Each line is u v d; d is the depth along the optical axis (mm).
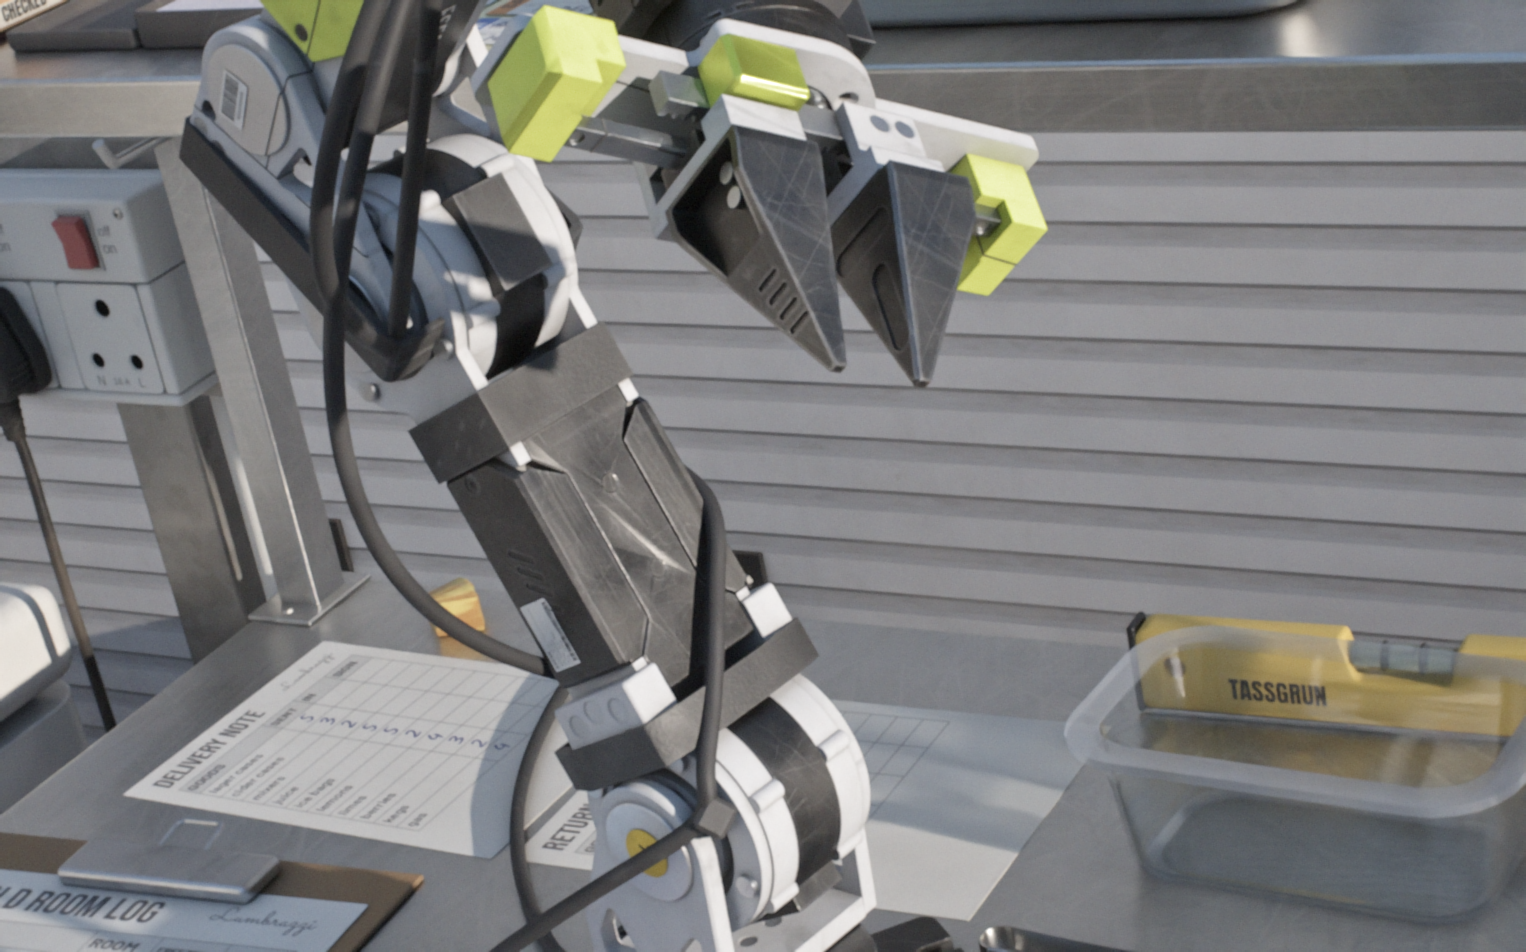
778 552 1872
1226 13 952
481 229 923
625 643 936
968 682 1293
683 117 735
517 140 713
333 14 884
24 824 1330
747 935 1000
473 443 931
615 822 957
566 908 954
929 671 1309
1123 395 1694
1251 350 1642
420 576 2037
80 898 1251
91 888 1257
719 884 947
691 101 732
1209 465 1690
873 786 1225
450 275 918
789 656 965
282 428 1450
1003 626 1812
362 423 1999
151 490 1560
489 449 929
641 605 944
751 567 1881
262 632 1471
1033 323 1701
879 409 1782
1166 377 1675
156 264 1427
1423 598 1661
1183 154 1605
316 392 2005
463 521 1995
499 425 926
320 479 2041
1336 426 1637
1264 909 1093
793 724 955
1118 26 969
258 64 906
